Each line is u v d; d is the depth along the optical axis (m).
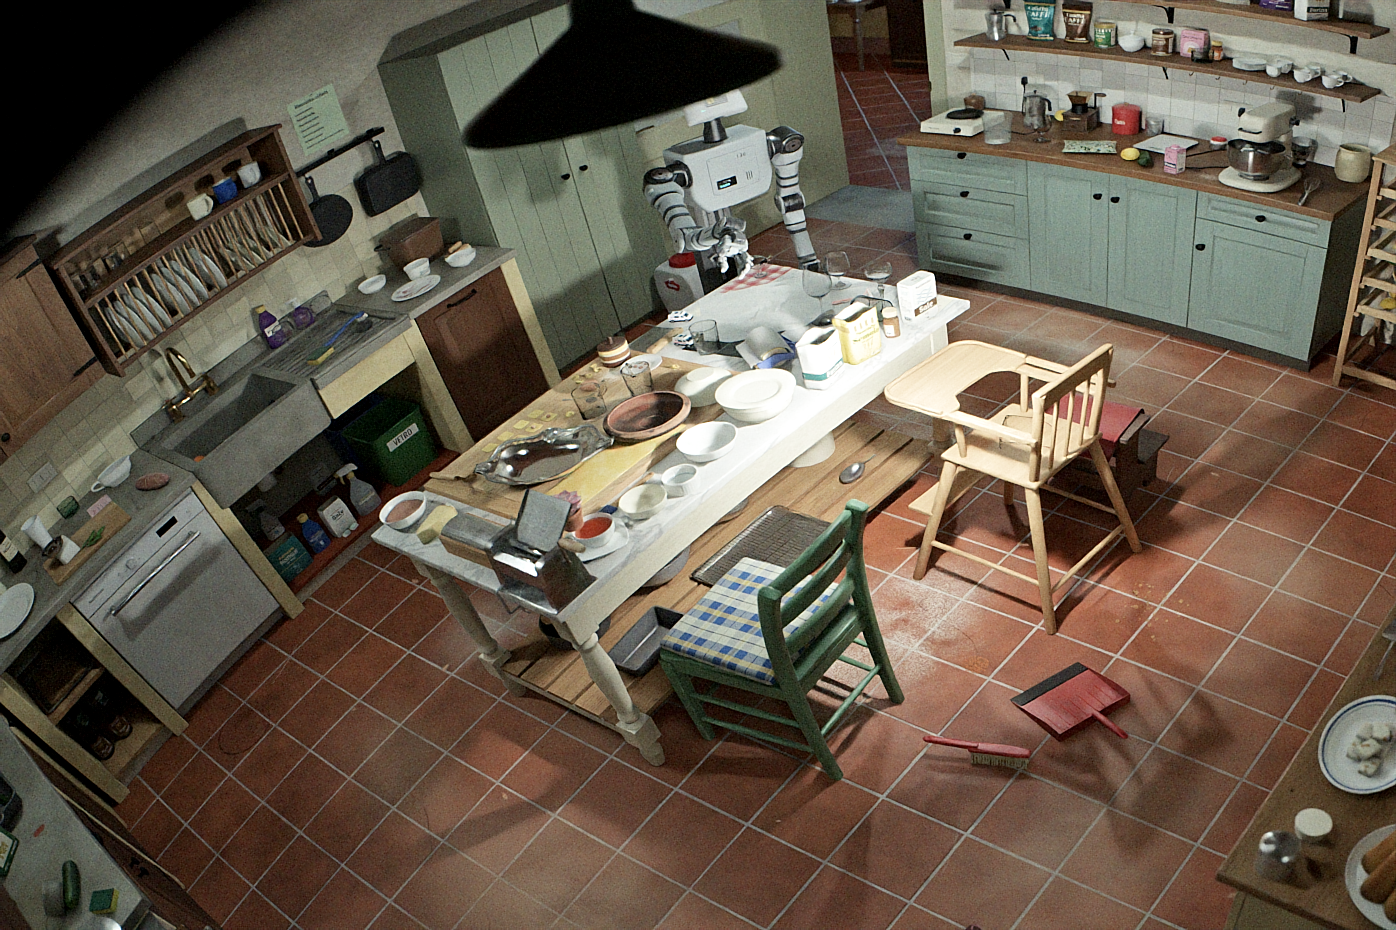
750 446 2.580
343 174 2.840
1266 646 3.309
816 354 2.576
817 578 2.472
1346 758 2.082
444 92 2.628
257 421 2.806
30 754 2.338
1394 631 2.255
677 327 2.890
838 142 4.861
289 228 2.750
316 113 2.504
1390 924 1.899
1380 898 1.900
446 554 2.418
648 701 2.973
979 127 3.638
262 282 2.876
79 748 2.776
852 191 5.124
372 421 3.590
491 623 3.405
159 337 2.446
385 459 3.539
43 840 1.943
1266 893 1.944
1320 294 3.664
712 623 2.736
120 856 2.293
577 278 3.855
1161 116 3.612
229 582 3.095
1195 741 3.124
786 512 3.348
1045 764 3.084
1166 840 2.959
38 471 2.448
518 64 2.769
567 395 2.719
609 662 2.636
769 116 4.281
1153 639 3.318
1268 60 3.164
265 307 2.968
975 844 2.953
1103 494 3.664
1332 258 3.544
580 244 3.735
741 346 2.752
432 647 3.359
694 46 0.757
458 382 3.541
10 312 1.793
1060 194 3.715
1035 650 3.296
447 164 3.013
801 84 4.316
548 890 2.878
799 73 4.243
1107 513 3.612
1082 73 3.535
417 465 3.706
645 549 2.427
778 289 3.020
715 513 2.678
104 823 2.536
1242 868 1.967
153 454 2.786
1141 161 3.404
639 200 3.823
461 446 3.759
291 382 2.917
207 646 3.139
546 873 2.906
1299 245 3.484
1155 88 3.485
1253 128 3.090
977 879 2.899
